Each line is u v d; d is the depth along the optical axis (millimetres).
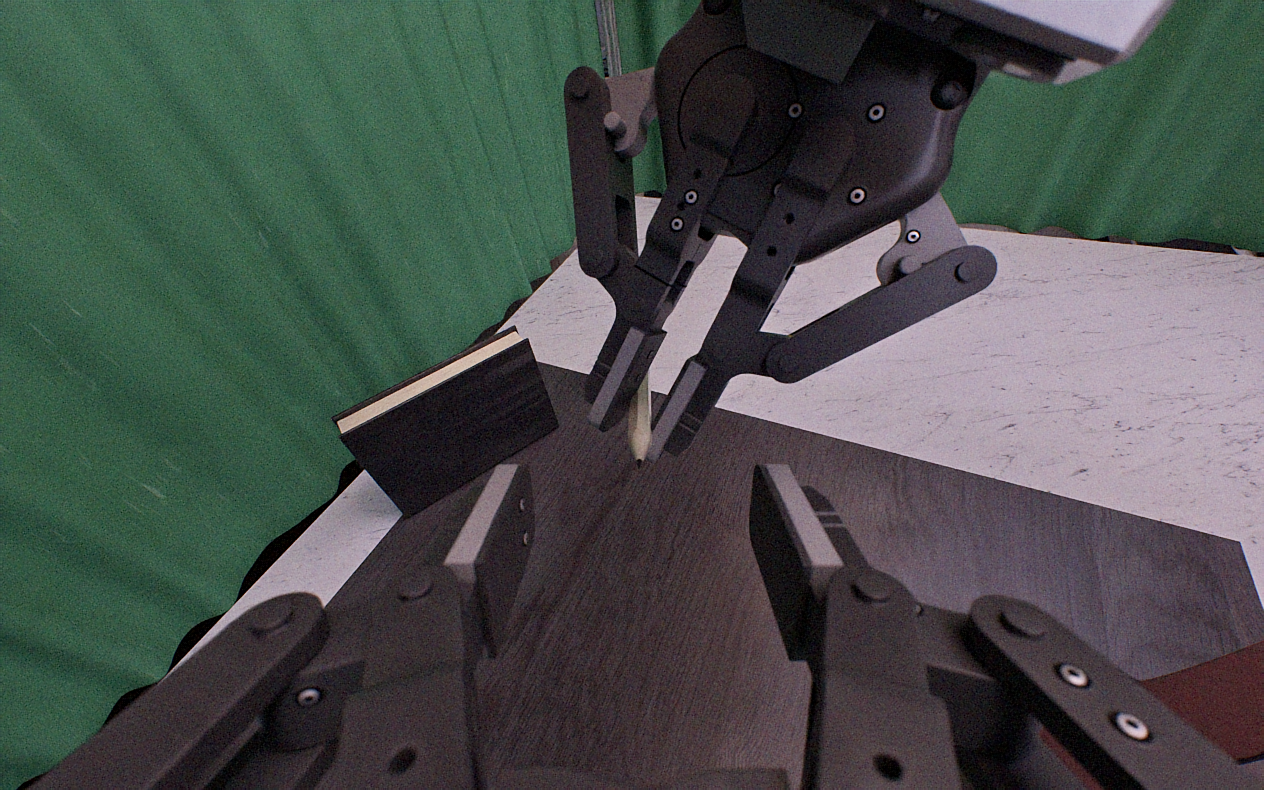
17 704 414
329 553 575
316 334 588
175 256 448
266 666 64
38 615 408
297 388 577
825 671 57
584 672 456
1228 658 194
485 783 70
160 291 443
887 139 122
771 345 144
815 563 82
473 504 106
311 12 500
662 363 732
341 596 536
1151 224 779
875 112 121
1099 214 795
